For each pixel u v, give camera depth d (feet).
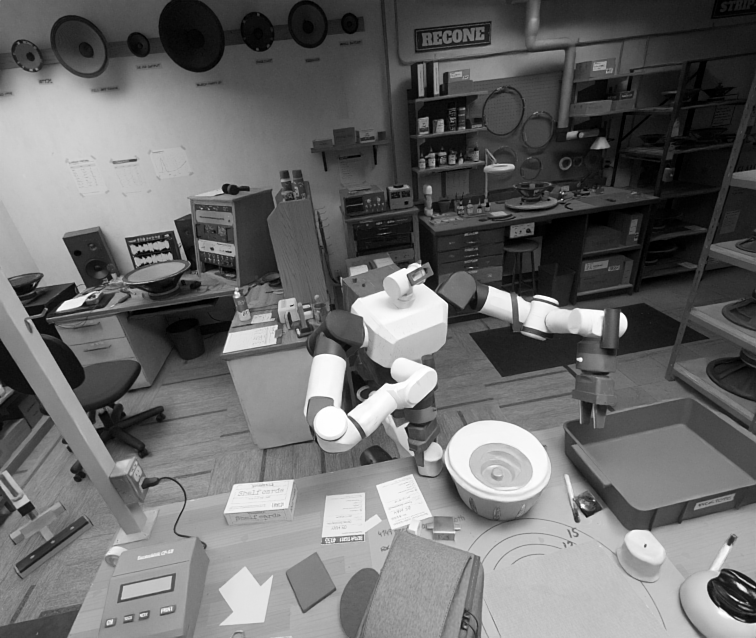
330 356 3.336
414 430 3.463
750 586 2.333
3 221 10.322
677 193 11.315
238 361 6.983
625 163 12.370
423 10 9.910
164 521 3.549
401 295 3.506
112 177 10.526
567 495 3.350
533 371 9.400
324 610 2.771
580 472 3.513
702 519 3.049
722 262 12.840
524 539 3.060
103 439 8.216
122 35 9.246
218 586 2.994
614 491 3.060
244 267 9.543
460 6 9.989
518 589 2.744
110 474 3.142
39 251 11.074
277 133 10.648
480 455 3.210
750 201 11.972
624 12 10.605
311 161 11.090
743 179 6.438
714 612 2.354
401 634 1.684
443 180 11.805
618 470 3.497
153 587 2.728
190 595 2.749
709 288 12.021
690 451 3.591
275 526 3.388
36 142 9.925
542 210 10.792
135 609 2.655
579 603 2.631
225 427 8.819
